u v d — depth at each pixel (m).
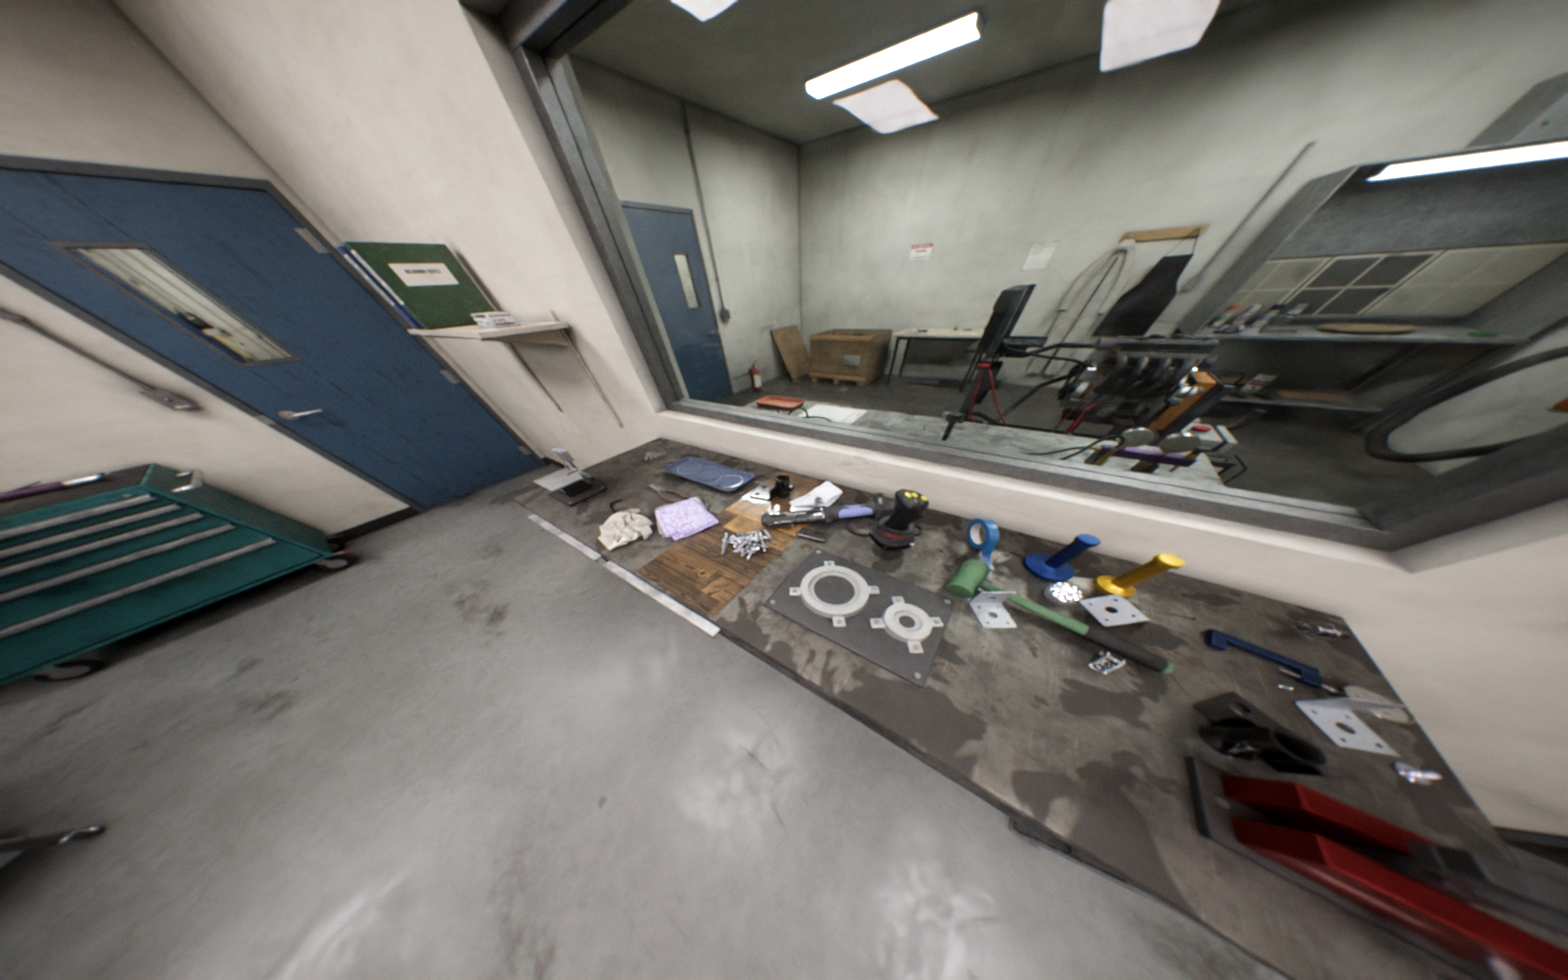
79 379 1.310
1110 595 0.550
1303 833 0.293
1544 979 0.233
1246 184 2.339
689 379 3.763
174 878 0.883
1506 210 1.971
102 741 1.190
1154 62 2.191
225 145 1.322
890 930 0.743
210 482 1.647
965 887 0.788
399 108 0.782
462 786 1.014
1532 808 0.611
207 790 1.046
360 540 2.141
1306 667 0.466
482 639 1.453
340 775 1.057
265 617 1.638
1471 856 0.233
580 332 1.100
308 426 1.805
